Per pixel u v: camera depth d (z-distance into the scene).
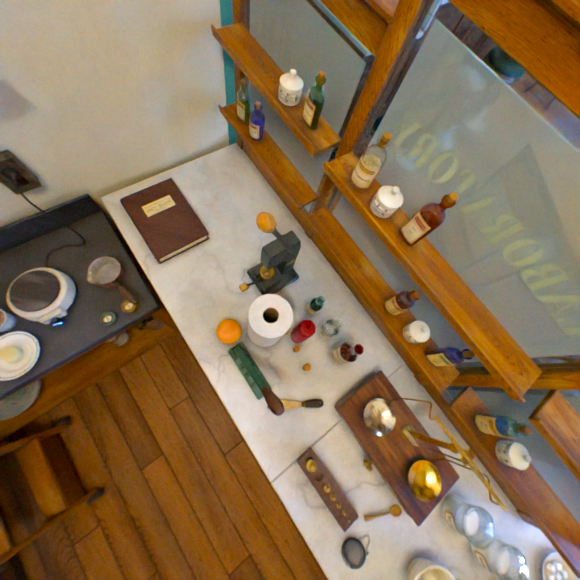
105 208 1.110
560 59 0.329
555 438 0.506
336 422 0.896
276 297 0.763
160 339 1.582
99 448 1.517
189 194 1.086
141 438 1.563
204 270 0.994
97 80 0.743
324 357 0.959
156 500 1.482
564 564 0.855
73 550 1.366
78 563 1.354
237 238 1.056
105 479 1.477
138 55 0.751
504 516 0.883
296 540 1.522
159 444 1.567
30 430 1.495
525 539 0.871
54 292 0.877
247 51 0.735
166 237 0.972
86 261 0.997
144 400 1.627
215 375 0.885
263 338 0.749
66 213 0.984
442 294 0.583
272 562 1.474
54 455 1.476
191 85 0.906
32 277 0.882
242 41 0.745
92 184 0.988
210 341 0.916
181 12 0.729
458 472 0.905
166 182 1.045
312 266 1.068
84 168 0.922
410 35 0.455
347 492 0.836
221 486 1.549
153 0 0.676
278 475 0.824
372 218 0.604
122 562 1.380
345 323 1.013
